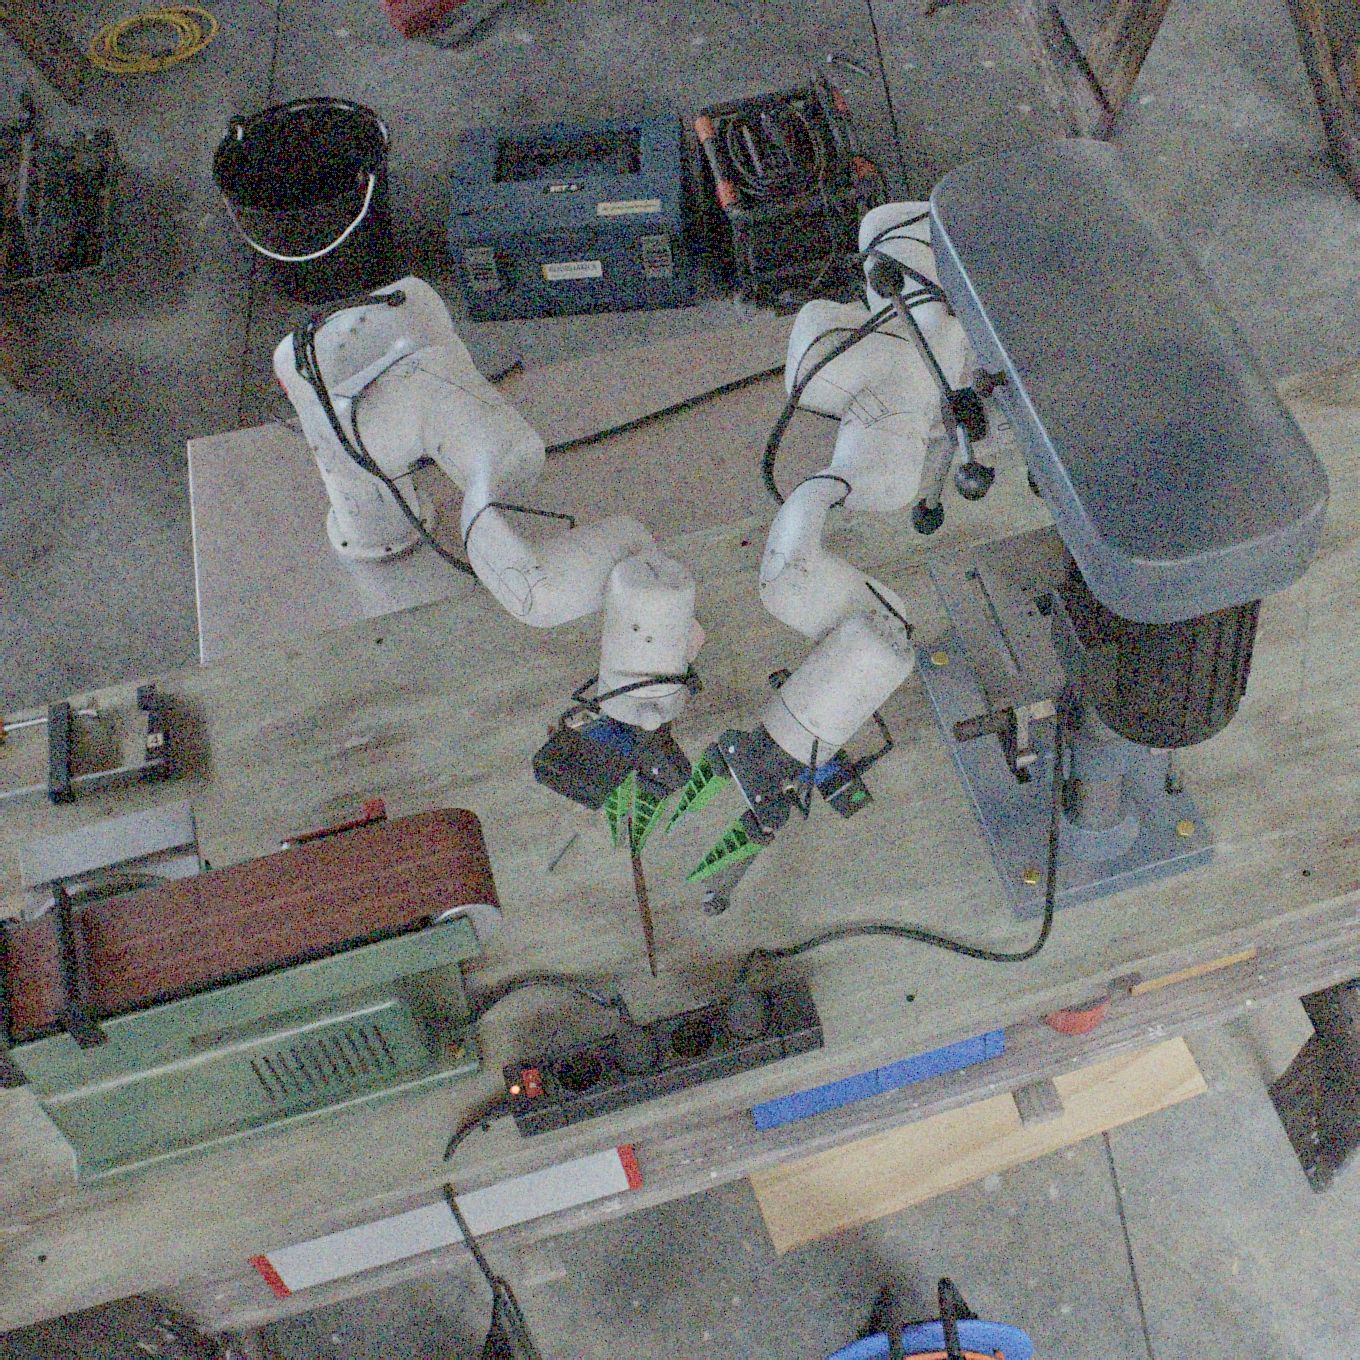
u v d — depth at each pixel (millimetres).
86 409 3640
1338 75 3662
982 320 1591
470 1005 1978
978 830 2100
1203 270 1616
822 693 1858
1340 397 2470
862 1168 2748
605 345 3730
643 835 1928
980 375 1560
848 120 3719
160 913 1758
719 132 3745
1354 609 2273
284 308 3796
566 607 1814
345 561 2500
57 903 1721
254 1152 1882
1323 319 3764
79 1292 1811
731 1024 1902
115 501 3505
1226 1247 2696
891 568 2311
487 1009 1960
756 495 2562
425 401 1933
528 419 2643
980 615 1997
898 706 2195
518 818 2109
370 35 4305
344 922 1753
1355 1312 2640
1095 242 1635
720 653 2239
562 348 3726
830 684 1855
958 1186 2748
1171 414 1520
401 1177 1869
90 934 1744
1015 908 2023
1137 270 1615
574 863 2076
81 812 2112
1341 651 2237
